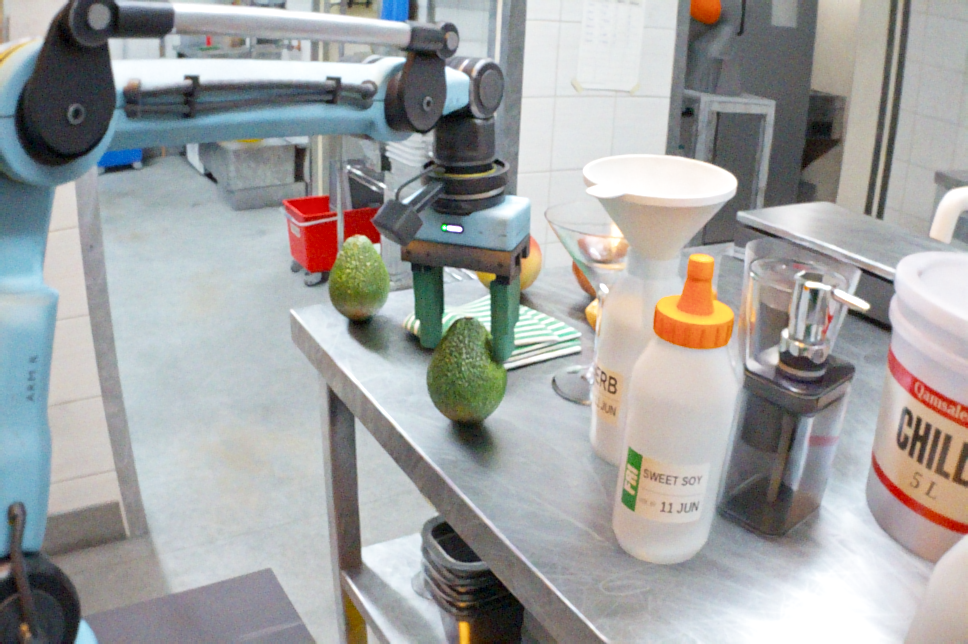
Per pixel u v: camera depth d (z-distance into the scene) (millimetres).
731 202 3970
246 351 2958
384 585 1064
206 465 2256
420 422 737
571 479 665
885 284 985
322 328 914
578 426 745
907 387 564
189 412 2523
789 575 558
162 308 3292
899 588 541
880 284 992
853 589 542
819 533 605
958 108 2694
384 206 582
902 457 576
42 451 354
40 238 363
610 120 2229
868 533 604
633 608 525
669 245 610
